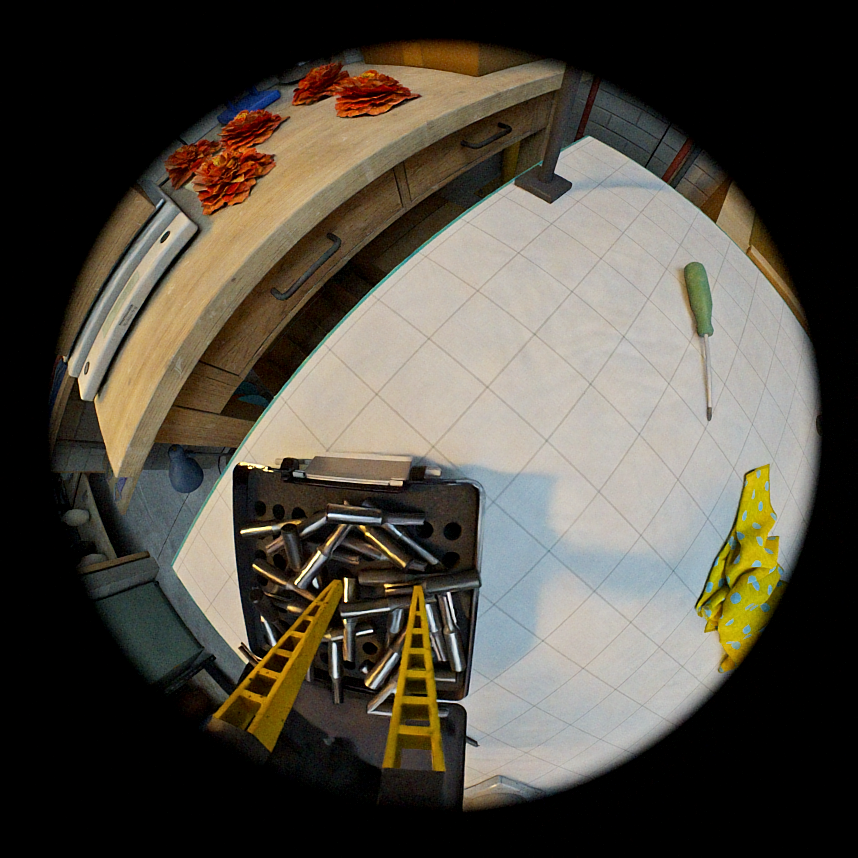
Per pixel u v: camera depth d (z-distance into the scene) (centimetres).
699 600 19.6
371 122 22.4
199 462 106.6
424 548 18.1
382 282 27.1
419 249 27.2
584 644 21.0
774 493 19.7
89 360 19.7
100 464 55.6
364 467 22.2
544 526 23.0
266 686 7.2
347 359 26.4
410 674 8.2
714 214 39.2
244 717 5.6
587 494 22.9
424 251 27.1
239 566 18.5
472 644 16.3
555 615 21.8
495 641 22.1
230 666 103.6
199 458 105.2
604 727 18.7
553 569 22.5
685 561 20.8
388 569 18.6
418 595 13.4
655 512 21.9
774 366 21.3
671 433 22.6
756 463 20.7
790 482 19.4
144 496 120.8
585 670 20.5
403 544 18.9
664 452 22.5
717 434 21.8
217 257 21.6
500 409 24.5
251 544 19.8
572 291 25.1
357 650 17.6
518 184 26.8
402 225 75.8
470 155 34.9
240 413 42.9
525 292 25.5
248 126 21.7
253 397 95.4
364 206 30.8
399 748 5.4
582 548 22.4
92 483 130.6
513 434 24.2
